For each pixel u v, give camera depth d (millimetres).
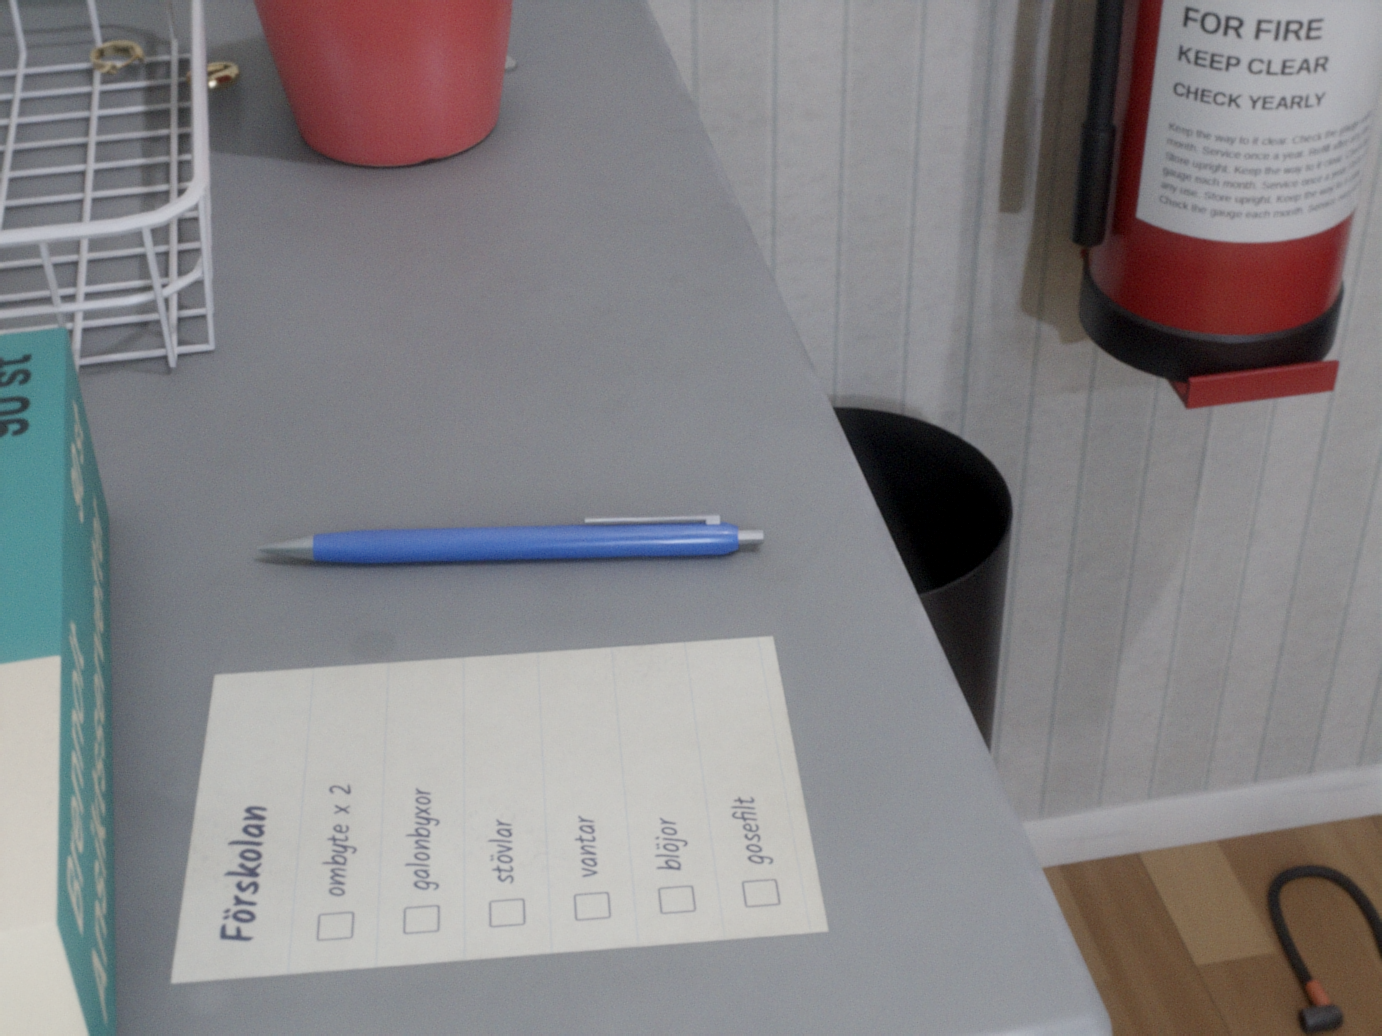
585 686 545
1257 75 1081
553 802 511
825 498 611
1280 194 1122
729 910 481
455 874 492
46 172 779
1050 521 1451
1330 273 1176
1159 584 1507
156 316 694
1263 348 1177
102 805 489
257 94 836
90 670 505
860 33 1206
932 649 556
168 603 575
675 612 569
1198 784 1641
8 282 718
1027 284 1331
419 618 569
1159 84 1112
